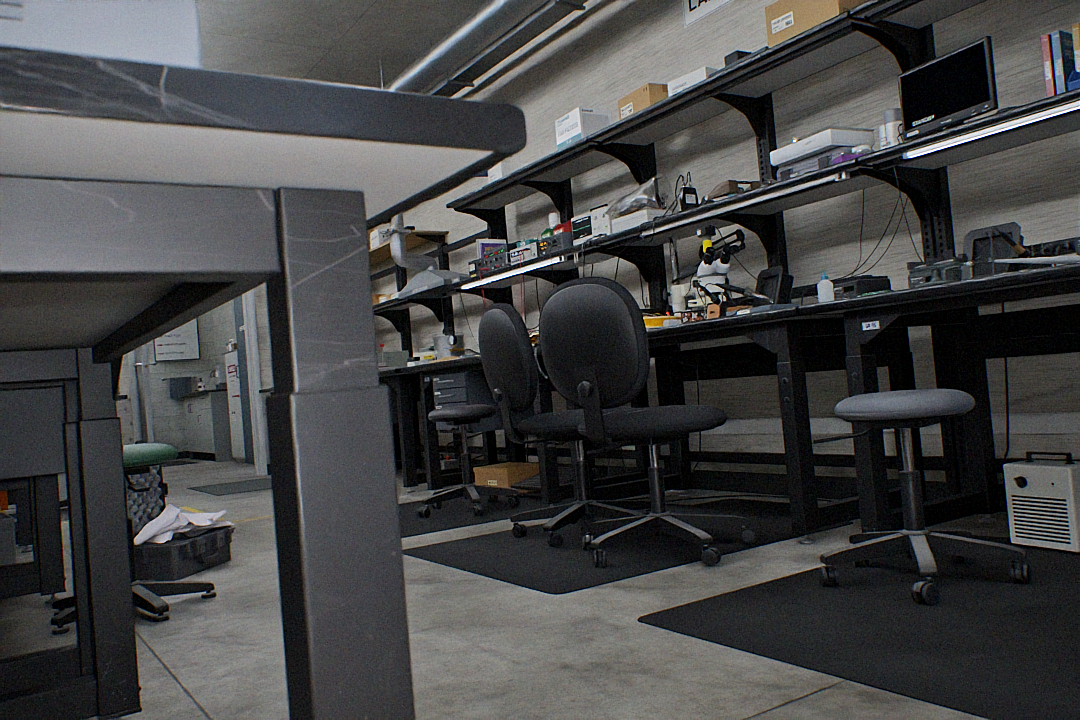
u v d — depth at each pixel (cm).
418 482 561.2
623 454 485.5
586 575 273.7
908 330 349.9
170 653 225.6
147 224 55.8
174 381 1273.2
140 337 126.0
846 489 378.5
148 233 55.8
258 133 49.7
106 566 170.6
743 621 209.4
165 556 325.4
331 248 61.6
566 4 490.5
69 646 196.2
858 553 232.4
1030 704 146.8
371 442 61.7
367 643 60.5
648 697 165.9
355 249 62.6
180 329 1289.5
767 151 387.3
